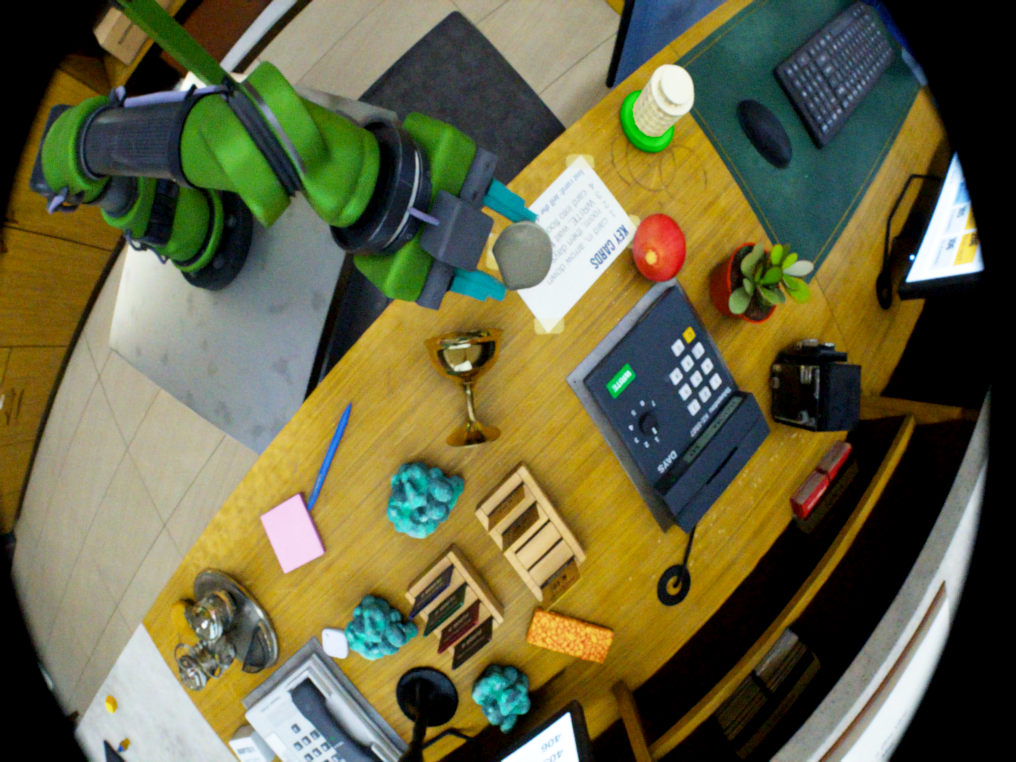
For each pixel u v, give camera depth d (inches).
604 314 22.76
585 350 22.85
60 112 8.55
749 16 21.66
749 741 14.88
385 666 23.80
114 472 55.05
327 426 23.32
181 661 19.27
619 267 22.65
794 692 14.75
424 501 21.44
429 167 10.00
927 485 16.32
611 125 22.35
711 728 17.10
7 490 47.13
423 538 23.42
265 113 6.65
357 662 23.84
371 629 21.73
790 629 16.46
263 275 29.60
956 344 21.93
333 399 23.26
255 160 6.81
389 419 23.22
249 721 24.34
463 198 11.11
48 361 46.83
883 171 21.72
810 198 22.09
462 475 23.24
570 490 23.14
